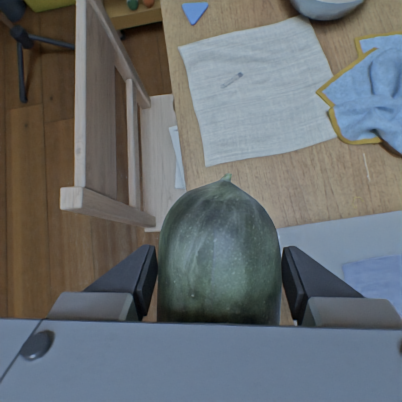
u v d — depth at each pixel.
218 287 0.091
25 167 1.289
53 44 1.273
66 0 1.390
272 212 0.399
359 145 0.403
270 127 0.419
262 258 0.093
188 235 0.094
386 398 0.051
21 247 1.225
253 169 0.412
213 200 0.098
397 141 0.368
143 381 0.055
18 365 0.059
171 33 0.465
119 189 1.227
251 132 0.420
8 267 1.215
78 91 0.394
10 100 1.359
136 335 0.064
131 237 1.186
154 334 0.064
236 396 0.052
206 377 0.055
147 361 0.059
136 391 0.054
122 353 0.060
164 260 0.105
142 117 0.781
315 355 0.058
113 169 0.479
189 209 0.100
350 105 0.383
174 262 0.098
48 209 1.243
